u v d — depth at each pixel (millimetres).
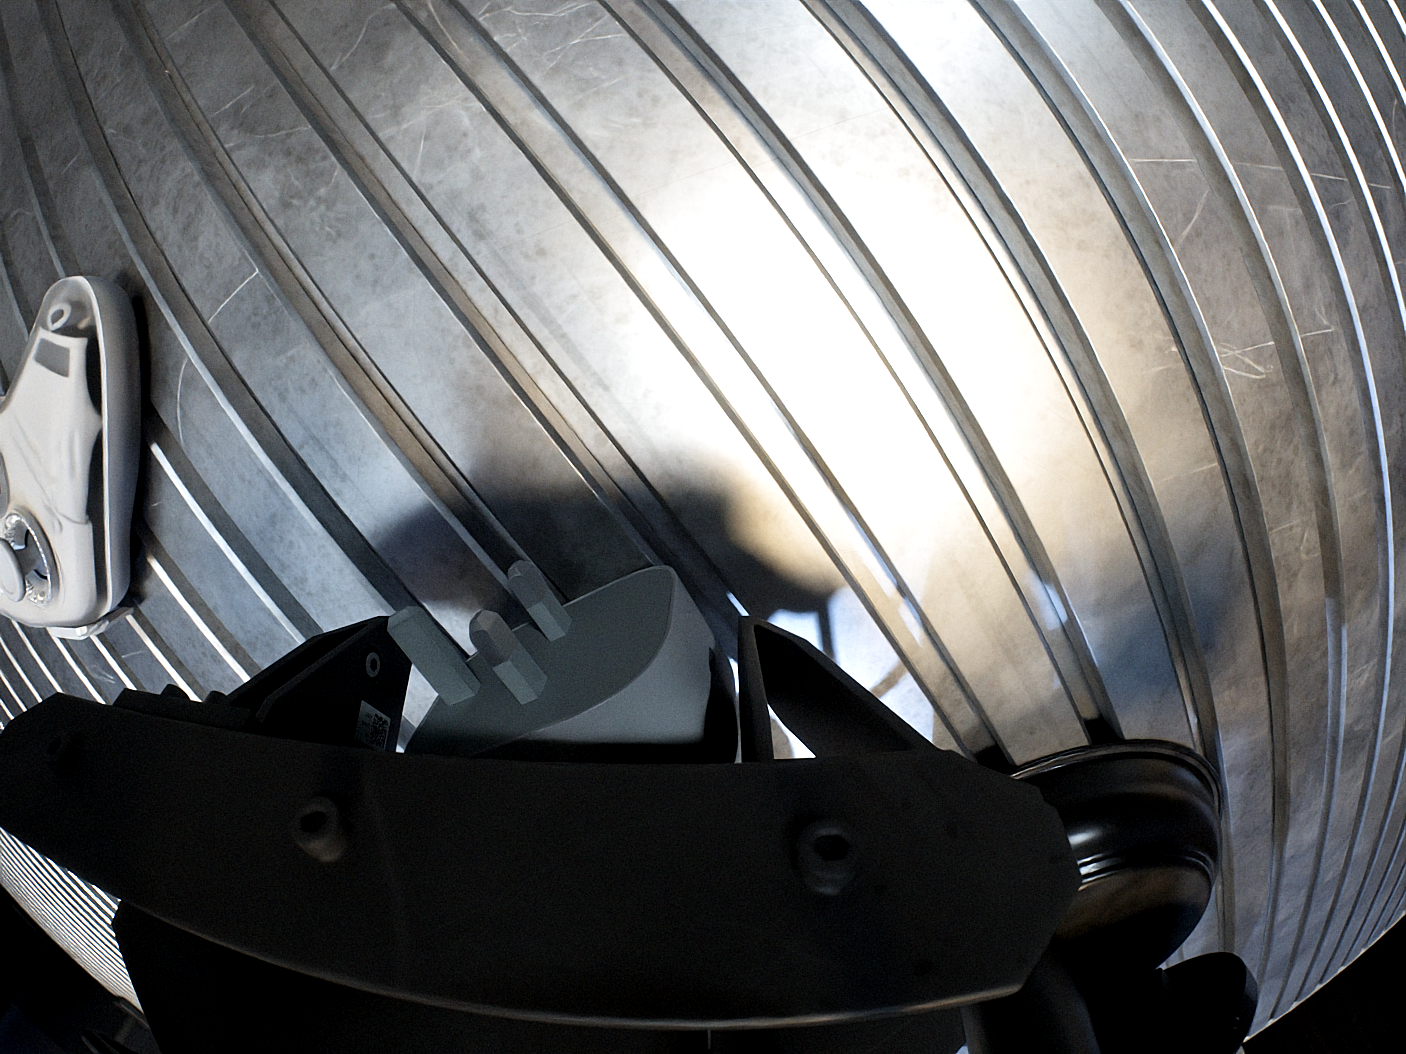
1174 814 134
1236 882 181
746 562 135
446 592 141
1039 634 139
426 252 122
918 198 108
